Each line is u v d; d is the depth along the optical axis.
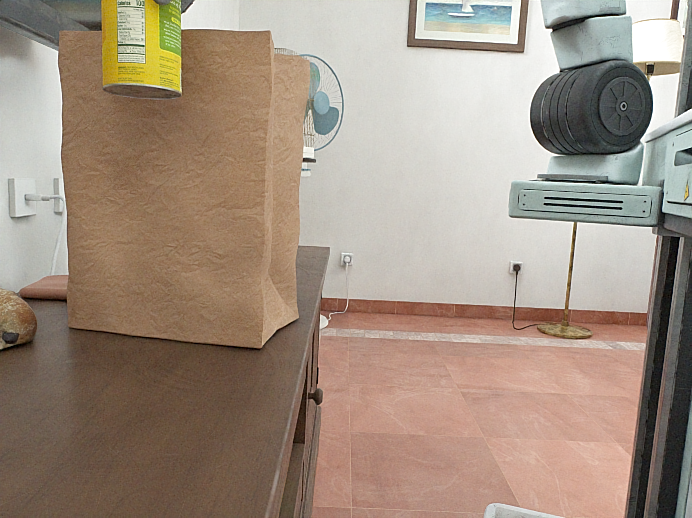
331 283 3.223
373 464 1.518
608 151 0.749
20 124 1.055
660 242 0.841
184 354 0.637
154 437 0.437
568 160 0.821
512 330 3.005
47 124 1.150
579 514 1.333
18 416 0.461
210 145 0.647
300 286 1.062
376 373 2.232
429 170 3.139
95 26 1.040
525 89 3.082
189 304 0.670
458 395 2.044
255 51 0.624
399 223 3.178
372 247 3.196
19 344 0.643
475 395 2.052
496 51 3.054
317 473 1.458
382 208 3.166
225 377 0.572
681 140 0.609
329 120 2.699
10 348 0.628
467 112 3.097
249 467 0.400
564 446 1.681
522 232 3.189
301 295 0.983
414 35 3.022
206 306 0.668
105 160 0.676
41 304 0.830
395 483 1.429
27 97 1.074
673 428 0.727
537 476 1.499
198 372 0.583
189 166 0.657
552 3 0.758
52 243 1.193
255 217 0.643
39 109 1.118
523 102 3.091
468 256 3.206
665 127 0.705
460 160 3.132
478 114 3.099
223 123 0.639
